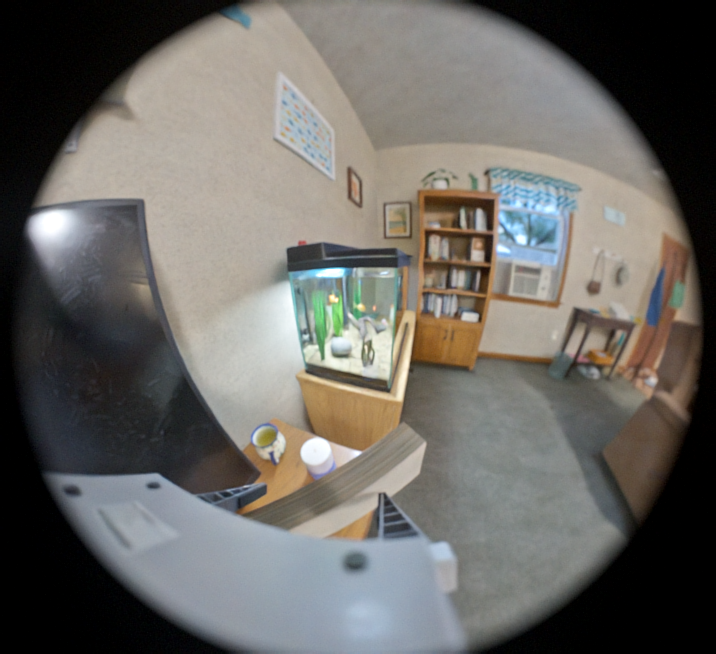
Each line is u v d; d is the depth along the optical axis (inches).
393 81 19.32
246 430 17.74
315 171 23.85
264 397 20.95
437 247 55.05
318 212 27.47
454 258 57.28
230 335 15.80
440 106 25.34
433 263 64.72
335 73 17.12
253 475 10.78
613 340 36.38
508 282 54.82
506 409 40.82
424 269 67.07
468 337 56.66
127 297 3.84
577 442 21.98
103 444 2.27
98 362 2.74
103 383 2.86
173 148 5.79
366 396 19.43
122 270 3.45
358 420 22.61
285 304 23.73
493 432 34.91
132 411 3.90
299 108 14.99
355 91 23.18
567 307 46.31
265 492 3.60
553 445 24.91
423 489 25.85
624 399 22.54
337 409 23.27
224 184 11.39
